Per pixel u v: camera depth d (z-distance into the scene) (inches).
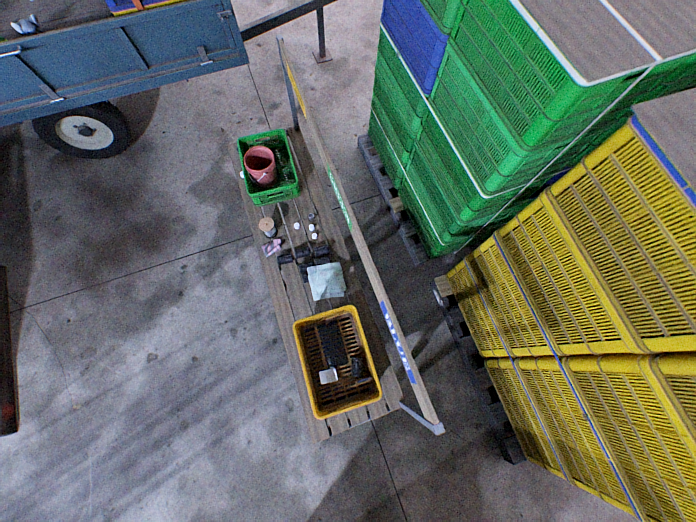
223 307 87.23
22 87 72.42
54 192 98.89
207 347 83.70
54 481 73.62
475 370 77.78
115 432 77.02
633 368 38.27
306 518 71.51
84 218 95.98
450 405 79.36
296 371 62.66
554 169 54.02
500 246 56.90
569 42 32.51
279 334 84.90
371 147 100.04
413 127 70.05
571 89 33.32
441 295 84.18
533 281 54.36
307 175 77.62
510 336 65.58
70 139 93.84
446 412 78.83
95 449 75.81
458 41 47.14
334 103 111.19
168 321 85.90
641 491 44.35
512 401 70.01
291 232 72.57
